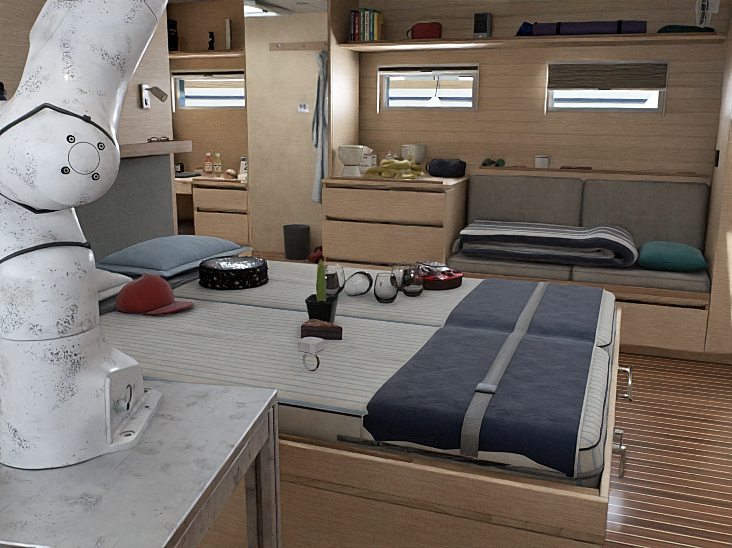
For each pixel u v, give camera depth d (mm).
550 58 4171
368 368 1804
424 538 1508
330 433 1601
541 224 3995
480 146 4458
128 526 646
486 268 3771
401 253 4114
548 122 4252
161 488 712
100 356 792
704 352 3453
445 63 4450
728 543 2010
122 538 627
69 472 741
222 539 1707
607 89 4005
